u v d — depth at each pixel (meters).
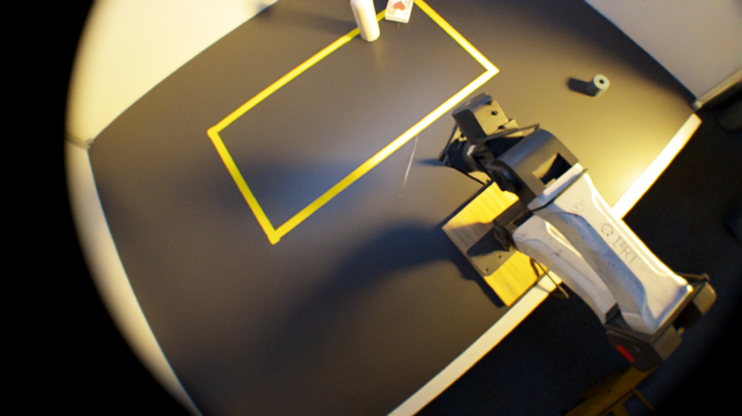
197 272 0.663
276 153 0.756
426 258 0.667
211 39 0.867
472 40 0.854
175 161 0.756
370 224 0.694
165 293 0.645
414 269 0.660
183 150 0.765
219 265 0.668
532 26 0.866
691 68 0.746
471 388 1.254
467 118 0.408
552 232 0.485
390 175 0.731
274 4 0.920
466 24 0.873
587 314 1.340
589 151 0.739
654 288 0.281
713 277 1.359
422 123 0.774
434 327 0.621
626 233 0.307
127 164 0.756
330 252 0.676
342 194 0.719
